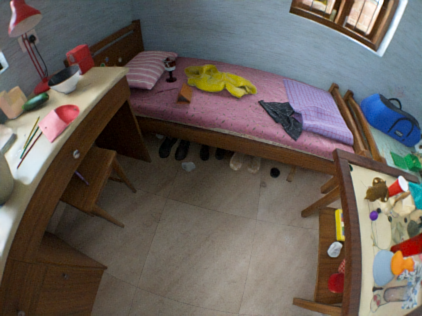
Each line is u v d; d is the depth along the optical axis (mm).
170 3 1016
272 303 751
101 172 688
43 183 365
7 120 445
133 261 854
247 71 1258
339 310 403
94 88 541
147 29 1233
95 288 646
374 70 952
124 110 829
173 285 801
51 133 388
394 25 582
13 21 189
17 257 245
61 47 647
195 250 928
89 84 558
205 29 1172
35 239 327
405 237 431
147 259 871
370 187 537
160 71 1067
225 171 1242
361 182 598
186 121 957
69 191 619
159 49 1394
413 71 727
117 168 816
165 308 718
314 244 955
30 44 441
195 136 1017
